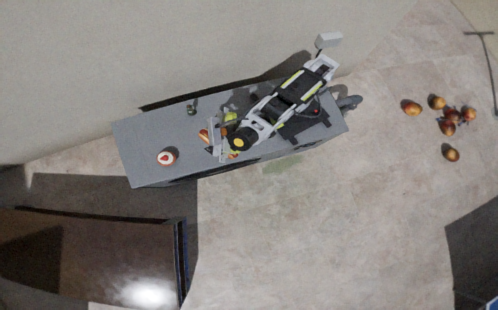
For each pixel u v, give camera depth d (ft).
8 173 5.846
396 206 5.926
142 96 4.508
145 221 5.261
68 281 4.108
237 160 4.001
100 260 4.224
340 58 5.114
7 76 2.413
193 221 5.801
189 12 2.587
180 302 4.491
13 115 3.372
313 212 5.882
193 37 3.142
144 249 4.292
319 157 6.088
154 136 4.034
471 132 6.298
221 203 5.881
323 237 5.788
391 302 5.479
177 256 4.662
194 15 2.670
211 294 5.507
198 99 4.142
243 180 5.973
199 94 5.229
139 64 3.408
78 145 6.021
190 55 3.594
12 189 5.777
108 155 6.001
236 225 5.807
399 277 5.610
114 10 2.154
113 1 2.015
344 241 5.776
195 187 5.927
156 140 4.025
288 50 4.233
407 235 5.806
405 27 6.824
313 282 5.596
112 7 2.097
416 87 6.462
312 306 5.479
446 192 5.999
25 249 4.177
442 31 6.886
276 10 2.947
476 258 5.669
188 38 3.132
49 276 4.102
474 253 5.699
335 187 5.983
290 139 3.998
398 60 6.586
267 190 5.946
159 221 5.270
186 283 5.518
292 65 4.947
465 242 5.762
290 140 3.998
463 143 6.235
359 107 6.311
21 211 4.314
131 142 4.012
